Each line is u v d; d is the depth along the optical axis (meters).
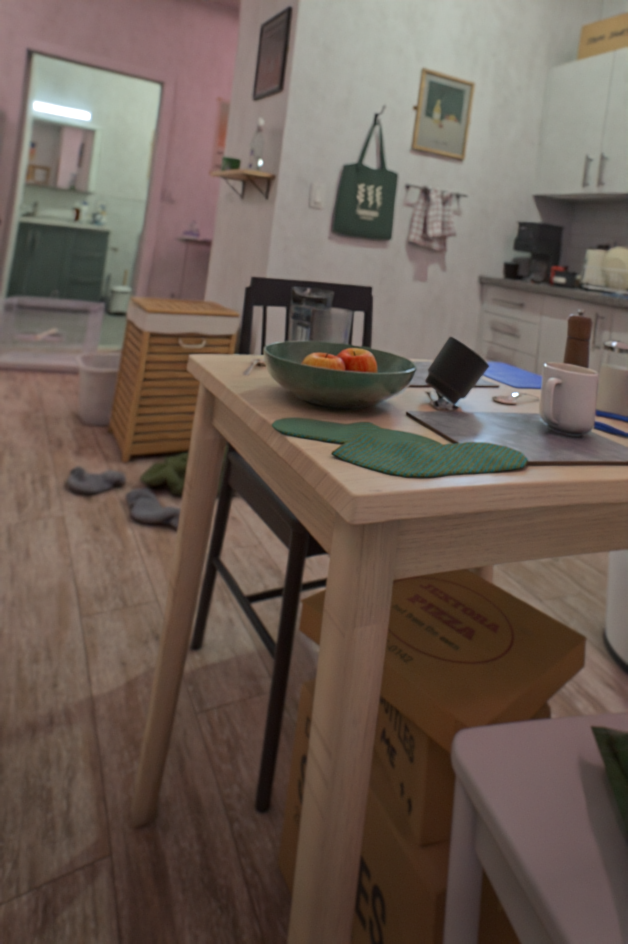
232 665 1.609
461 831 0.783
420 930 0.913
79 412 3.304
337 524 0.748
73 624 1.713
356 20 3.124
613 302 2.764
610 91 3.318
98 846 1.197
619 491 0.865
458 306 3.479
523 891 0.683
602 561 2.413
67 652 1.616
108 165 6.937
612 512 0.918
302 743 1.172
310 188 3.037
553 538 0.867
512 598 1.203
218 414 1.206
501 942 0.956
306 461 0.781
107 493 2.445
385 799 1.004
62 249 6.307
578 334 1.336
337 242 3.115
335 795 0.710
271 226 2.965
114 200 6.967
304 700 1.183
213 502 1.252
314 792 0.727
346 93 3.111
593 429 1.105
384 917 0.967
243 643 1.687
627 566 1.830
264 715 1.475
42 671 1.556
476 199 3.512
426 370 1.387
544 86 3.711
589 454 0.930
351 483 0.708
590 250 3.372
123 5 4.913
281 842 1.188
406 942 0.931
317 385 0.943
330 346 1.176
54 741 1.382
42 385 3.795
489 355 3.437
